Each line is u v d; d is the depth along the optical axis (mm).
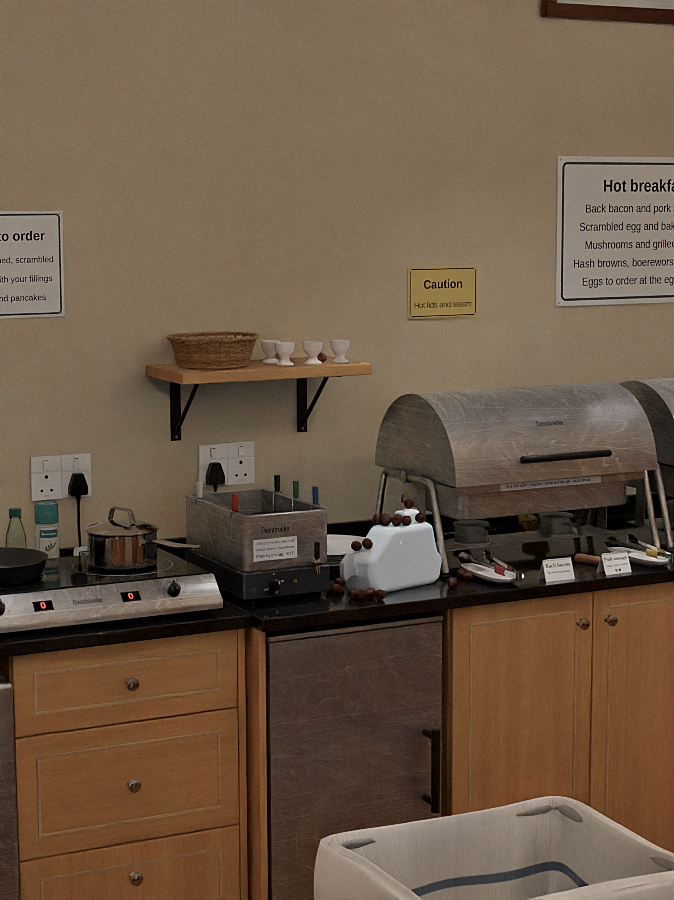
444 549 4475
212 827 4147
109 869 4039
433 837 2993
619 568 4528
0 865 3876
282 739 4145
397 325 4972
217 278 4713
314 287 4843
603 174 5214
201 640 4076
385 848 2951
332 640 4173
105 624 4004
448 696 4359
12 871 3890
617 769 4594
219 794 4142
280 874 4186
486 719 4393
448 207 5000
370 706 4241
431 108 4938
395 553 4309
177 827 4106
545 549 4830
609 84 5191
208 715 4107
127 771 4032
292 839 4189
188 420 4725
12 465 4523
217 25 4627
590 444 4621
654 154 5292
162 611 4041
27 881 3956
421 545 4365
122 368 4624
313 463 4907
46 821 3959
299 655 4139
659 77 5267
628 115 5234
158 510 4717
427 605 4243
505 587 4368
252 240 4745
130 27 4523
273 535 4194
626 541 4937
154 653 4027
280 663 4119
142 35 4540
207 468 4754
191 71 4611
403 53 4879
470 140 5006
